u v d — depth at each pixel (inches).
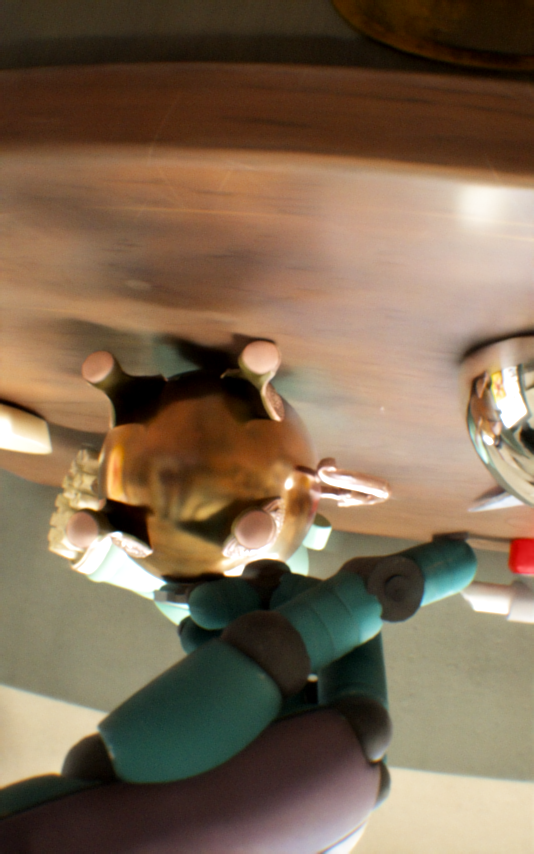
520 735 28.04
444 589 8.01
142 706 6.58
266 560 9.38
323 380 12.81
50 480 31.91
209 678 6.72
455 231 7.47
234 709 6.56
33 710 31.33
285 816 6.33
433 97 6.78
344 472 12.57
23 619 32.36
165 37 9.63
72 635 31.85
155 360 13.29
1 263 10.13
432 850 27.40
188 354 12.68
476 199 6.83
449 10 8.40
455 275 8.38
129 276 9.95
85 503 19.50
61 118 7.38
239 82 7.15
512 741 28.03
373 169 6.76
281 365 12.44
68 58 9.82
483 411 10.05
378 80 6.92
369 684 7.49
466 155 6.58
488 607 25.87
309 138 6.86
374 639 8.16
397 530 28.61
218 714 6.49
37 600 32.48
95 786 6.07
